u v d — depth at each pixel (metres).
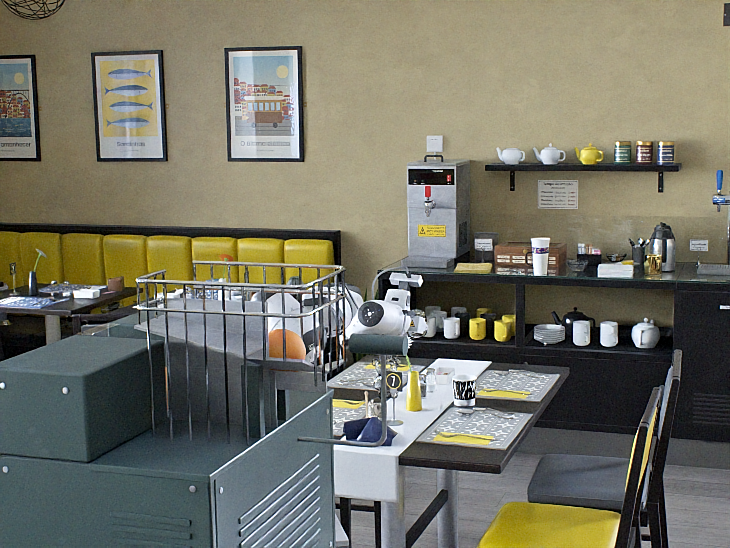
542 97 5.977
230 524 1.569
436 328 5.974
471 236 6.212
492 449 3.327
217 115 6.591
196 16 6.541
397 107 6.238
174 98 6.663
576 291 6.072
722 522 4.756
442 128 6.174
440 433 3.438
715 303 5.249
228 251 6.514
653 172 5.852
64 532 1.592
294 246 6.379
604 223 5.971
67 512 1.585
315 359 1.618
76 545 1.588
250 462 1.624
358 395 3.951
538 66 5.959
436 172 5.872
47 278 6.955
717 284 5.240
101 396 1.585
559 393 5.572
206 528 1.516
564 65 5.916
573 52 5.891
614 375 5.472
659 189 5.849
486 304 6.242
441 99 6.152
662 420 3.727
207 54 6.554
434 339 5.807
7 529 1.623
